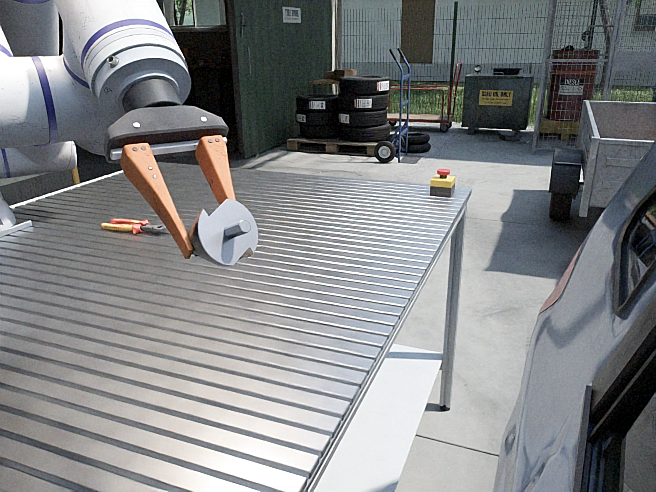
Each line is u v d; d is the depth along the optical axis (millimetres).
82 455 686
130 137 500
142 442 706
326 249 1335
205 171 545
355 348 909
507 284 3173
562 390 748
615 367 562
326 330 966
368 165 6066
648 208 783
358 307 1045
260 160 6378
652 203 774
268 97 6689
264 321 999
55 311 1046
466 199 1732
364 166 6023
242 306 1055
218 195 532
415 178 5499
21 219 1526
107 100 543
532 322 2756
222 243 468
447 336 2004
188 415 757
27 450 695
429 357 2054
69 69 611
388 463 1551
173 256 1298
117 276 1201
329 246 1346
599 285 804
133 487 635
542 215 4348
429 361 2029
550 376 850
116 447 698
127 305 1065
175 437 724
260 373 846
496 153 6573
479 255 3589
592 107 4700
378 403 1803
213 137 544
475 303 2957
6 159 1397
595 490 520
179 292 1116
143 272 1220
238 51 5956
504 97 7444
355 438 1649
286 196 1766
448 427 2033
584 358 711
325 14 7925
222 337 948
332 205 1672
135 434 720
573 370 737
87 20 536
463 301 2981
